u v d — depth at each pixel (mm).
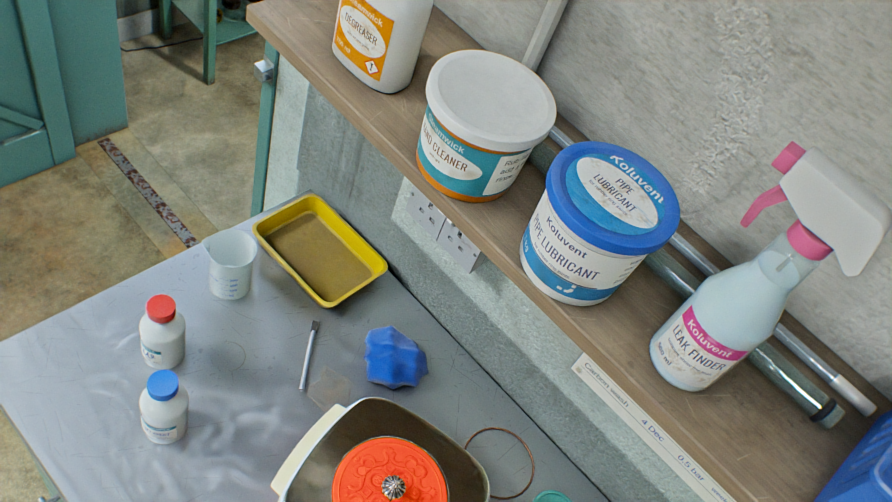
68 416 1022
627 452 1091
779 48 671
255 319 1184
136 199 2290
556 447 1191
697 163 785
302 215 1325
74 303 2040
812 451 689
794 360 750
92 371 1067
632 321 724
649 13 745
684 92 758
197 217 2311
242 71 2737
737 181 762
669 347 672
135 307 1142
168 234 2247
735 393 706
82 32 2060
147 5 2635
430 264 1228
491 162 708
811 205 537
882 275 700
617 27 777
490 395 1215
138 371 1085
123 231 2213
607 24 784
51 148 2210
